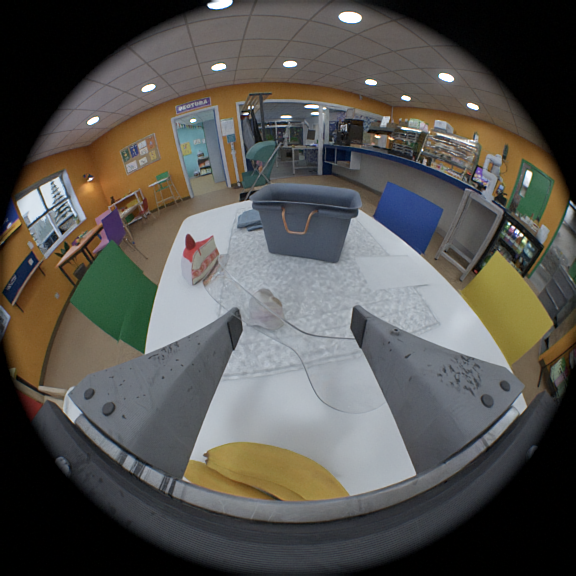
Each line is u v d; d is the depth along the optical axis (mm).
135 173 2392
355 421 166
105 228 994
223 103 2132
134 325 479
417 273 332
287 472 93
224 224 535
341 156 3338
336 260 353
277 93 2265
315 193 343
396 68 815
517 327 219
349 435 154
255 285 329
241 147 3064
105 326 337
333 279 331
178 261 409
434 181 1671
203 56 629
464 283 1253
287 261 374
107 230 1029
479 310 382
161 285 348
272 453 106
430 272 342
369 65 979
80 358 759
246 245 427
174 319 282
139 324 508
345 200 332
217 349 66
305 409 183
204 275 357
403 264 355
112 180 2144
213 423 167
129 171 2264
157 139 2123
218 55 709
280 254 387
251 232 473
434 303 279
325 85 2193
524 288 199
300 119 7332
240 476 93
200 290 331
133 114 1326
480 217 1192
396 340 55
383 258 370
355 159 2913
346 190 324
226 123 2516
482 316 369
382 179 2658
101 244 1434
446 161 1384
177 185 3127
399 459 116
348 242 420
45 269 750
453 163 1296
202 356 53
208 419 170
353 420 167
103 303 356
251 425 169
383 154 2073
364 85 1831
